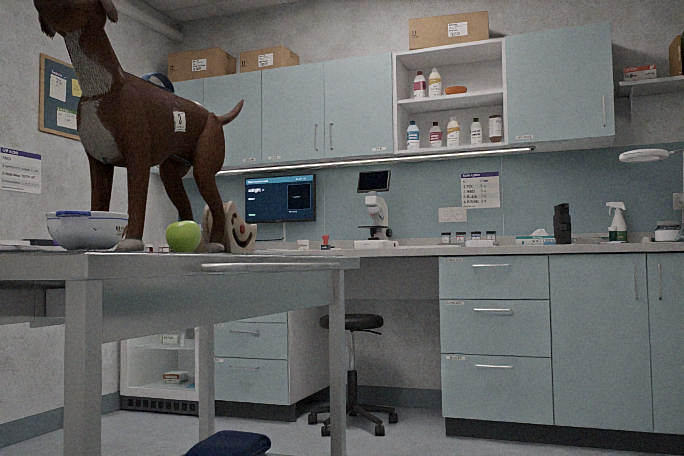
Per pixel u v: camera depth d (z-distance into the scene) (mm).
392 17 3761
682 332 2603
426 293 3571
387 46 3763
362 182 3425
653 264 2655
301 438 2986
